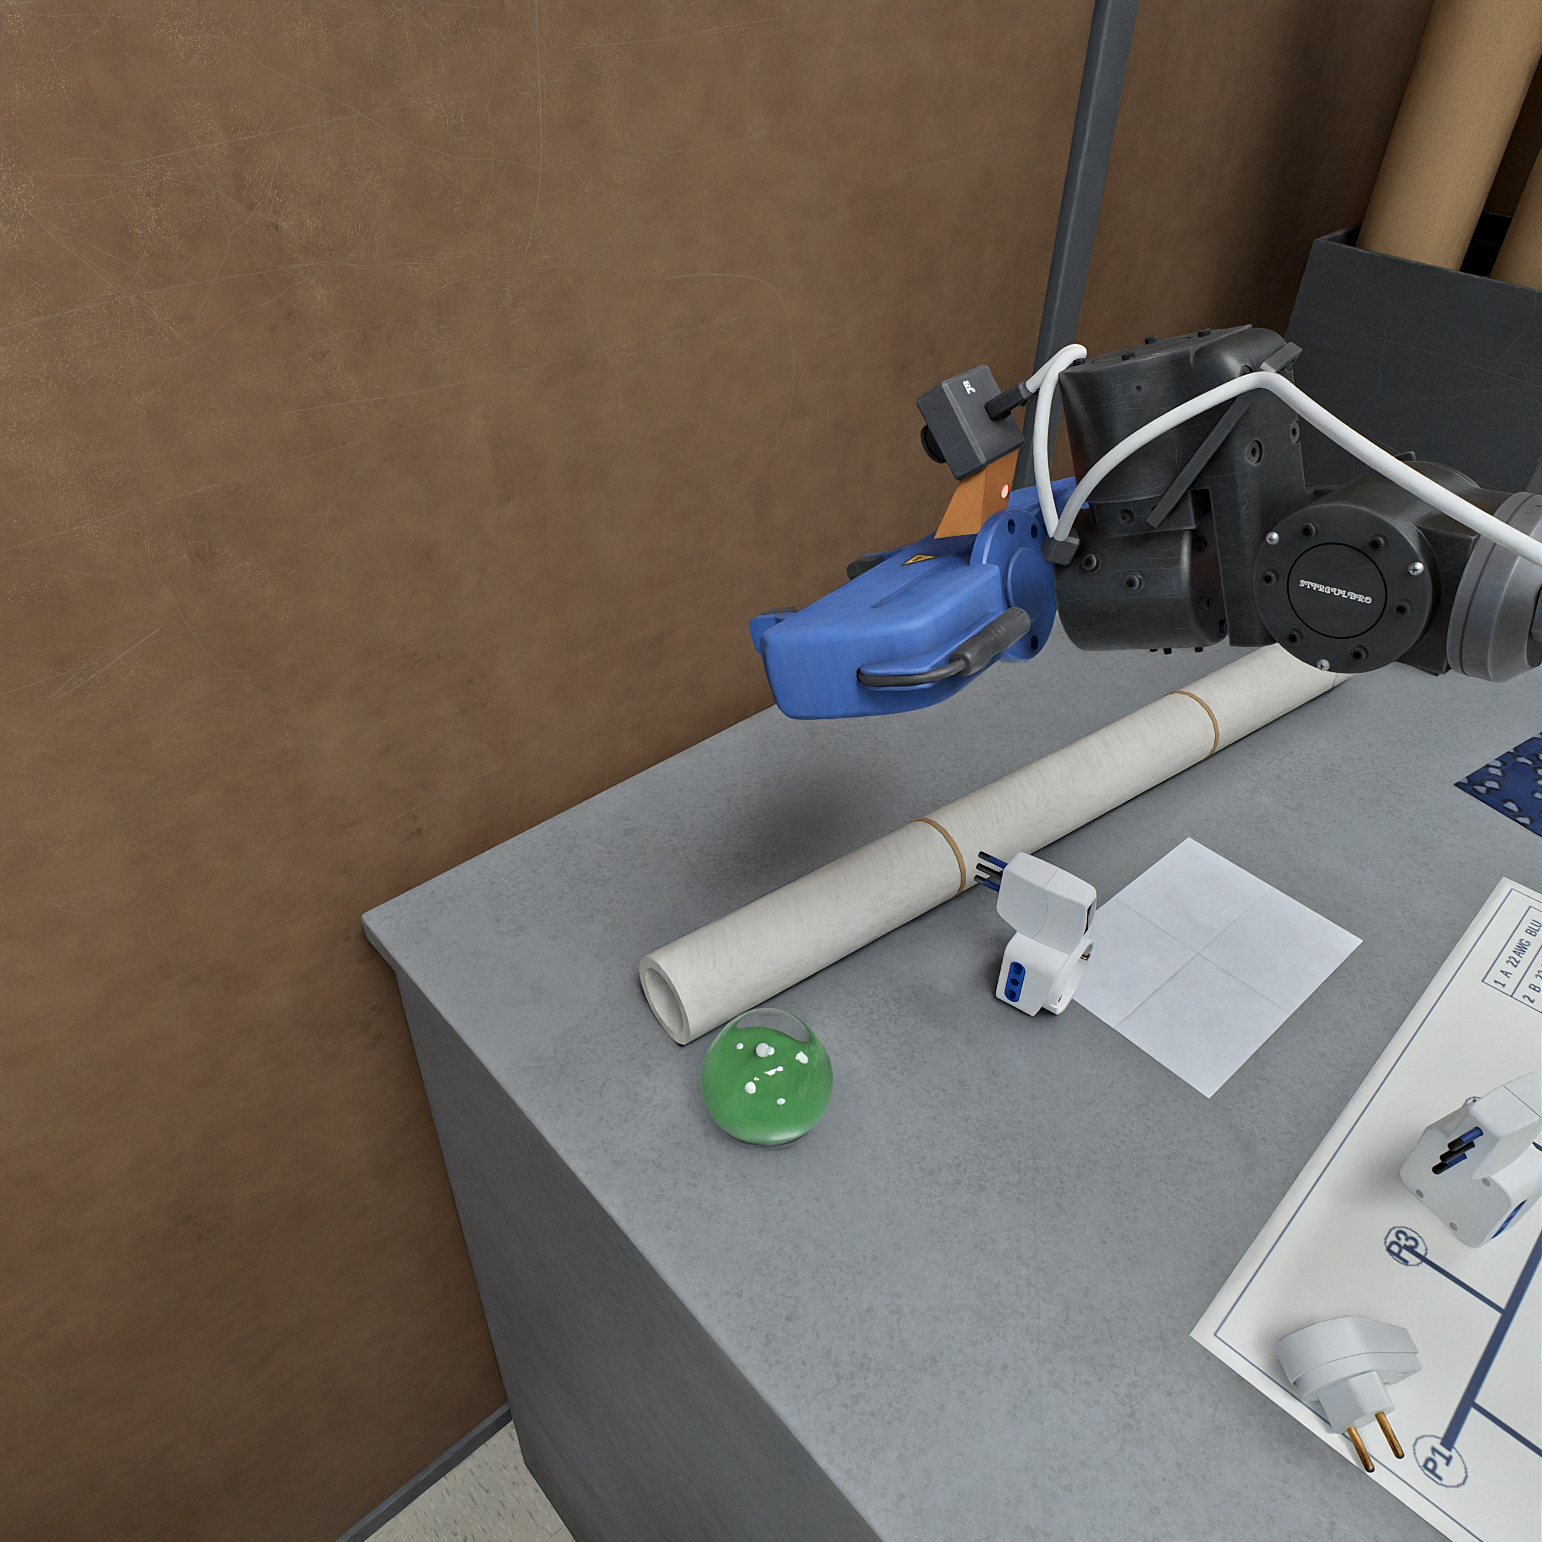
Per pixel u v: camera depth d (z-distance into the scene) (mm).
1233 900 759
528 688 756
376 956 780
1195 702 841
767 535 840
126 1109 702
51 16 433
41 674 545
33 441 496
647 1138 611
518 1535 1233
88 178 464
